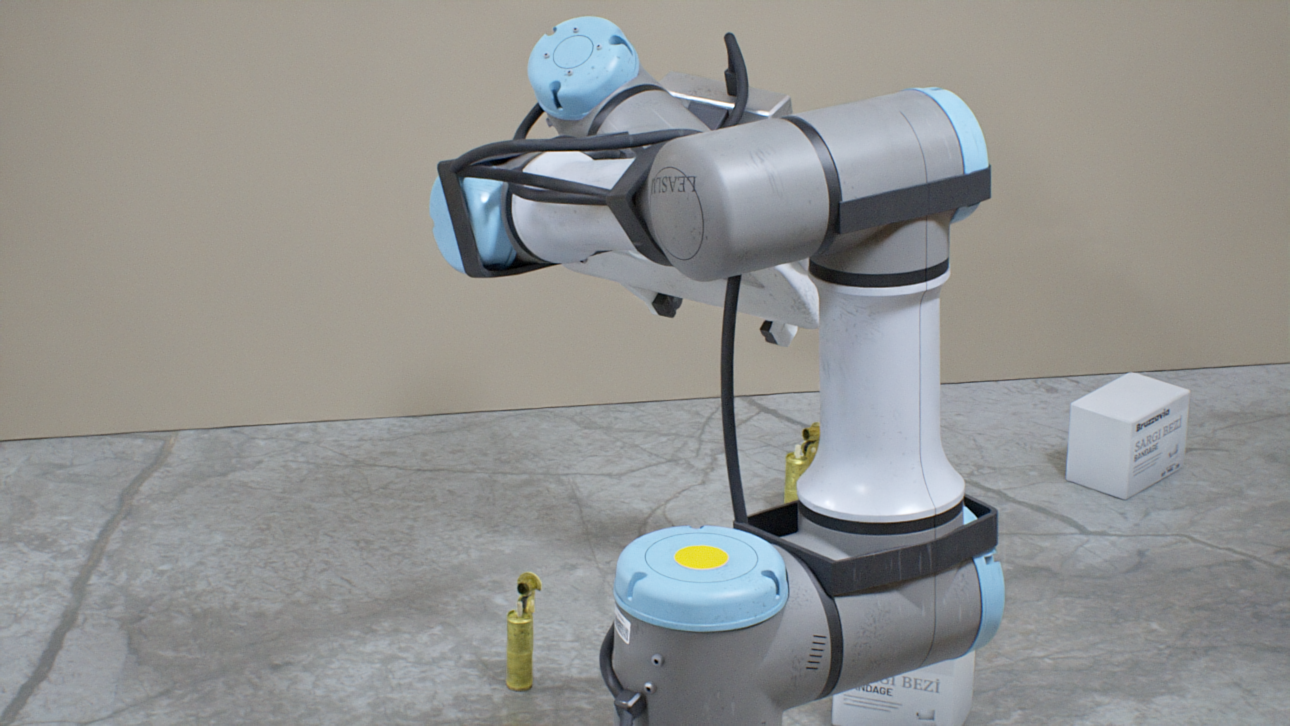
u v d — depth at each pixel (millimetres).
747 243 1796
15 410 2530
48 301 2502
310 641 2262
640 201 1844
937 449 1914
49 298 2501
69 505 2441
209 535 2401
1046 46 2558
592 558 2375
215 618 2289
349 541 2395
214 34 2447
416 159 2508
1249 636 2283
